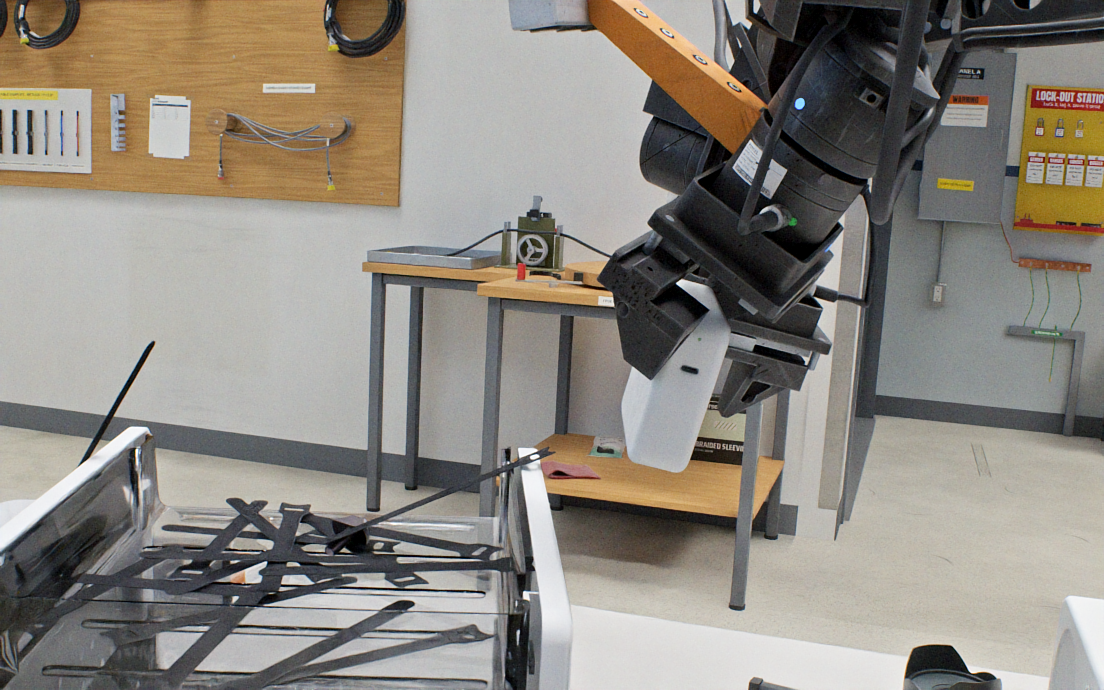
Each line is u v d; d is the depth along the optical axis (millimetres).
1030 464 4907
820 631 2980
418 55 3898
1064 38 565
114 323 4426
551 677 509
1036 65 5330
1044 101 5334
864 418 5670
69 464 4153
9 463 4121
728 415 738
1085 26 555
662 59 547
